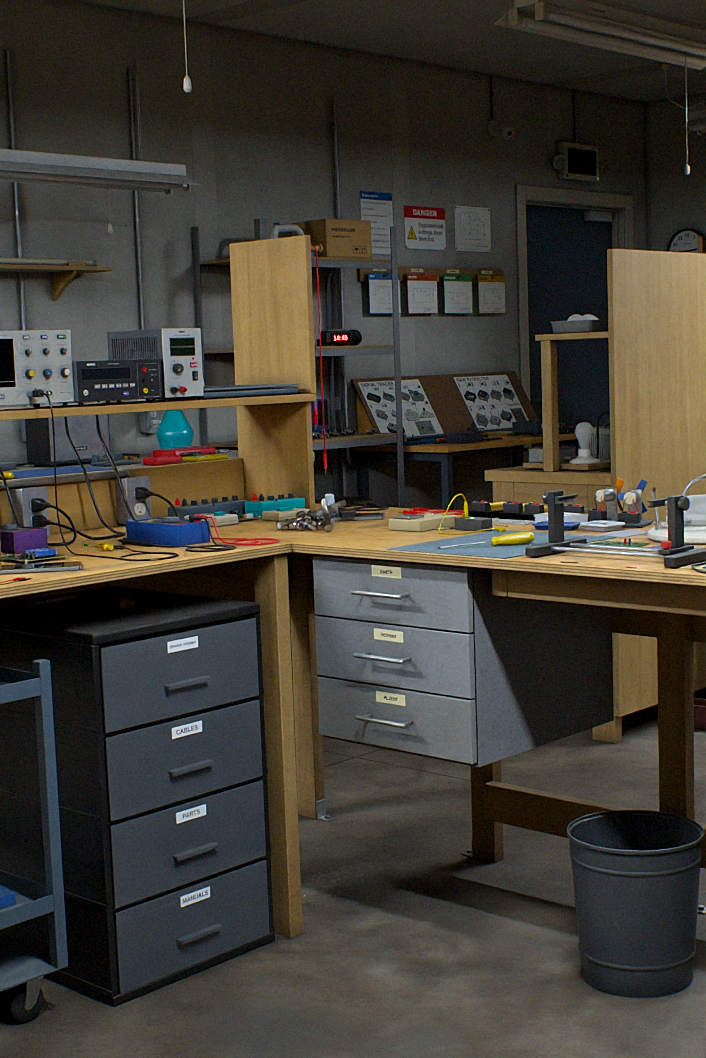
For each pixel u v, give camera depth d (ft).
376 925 11.144
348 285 22.805
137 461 18.047
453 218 24.493
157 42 19.952
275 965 10.467
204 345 20.805
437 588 9.900
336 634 10.567
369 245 21.616
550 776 14.913
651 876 9.575
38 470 17.305
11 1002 9.592
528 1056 8.972
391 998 9.858
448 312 24.279
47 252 18.871
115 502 12.258
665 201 28.275
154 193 20.044
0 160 16.050
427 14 20.437
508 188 25.488
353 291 22.890
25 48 18.486
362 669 10.433
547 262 26.809
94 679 9.632
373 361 23.289
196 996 9.996
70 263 18.507
